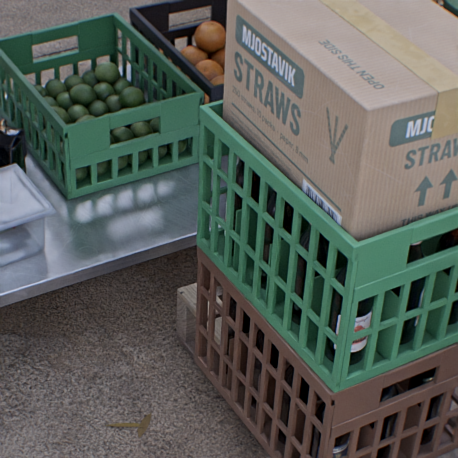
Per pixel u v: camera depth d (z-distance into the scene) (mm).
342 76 1422
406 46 1488
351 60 1455
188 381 2235
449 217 1531
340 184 1475
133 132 2363
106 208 2237
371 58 1460
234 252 1803
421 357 1709
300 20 1537
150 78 2442
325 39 1497
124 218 2214
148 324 2358
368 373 1659
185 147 2351
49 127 2231
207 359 2025
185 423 2149
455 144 1474
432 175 1490
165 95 2401
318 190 1533
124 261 2135
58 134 2198
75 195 2255
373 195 1461
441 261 1581
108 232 2179
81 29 2489
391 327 1643
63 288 2439
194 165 2359
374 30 1520
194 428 2140
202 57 2565
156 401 2191
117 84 2495
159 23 2584
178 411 2172
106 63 2493
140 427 2136
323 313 1599
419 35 1515
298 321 1746
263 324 1771
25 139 2223
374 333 1607
